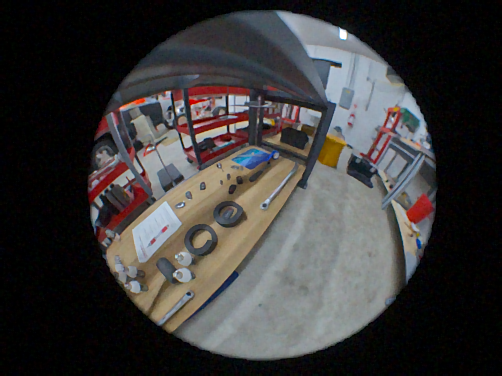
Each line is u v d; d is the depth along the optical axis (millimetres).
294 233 623
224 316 244
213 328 178
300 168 791
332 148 1142
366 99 1529
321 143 642
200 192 531
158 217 370
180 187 538
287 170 751
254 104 465
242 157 823
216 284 245
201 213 442
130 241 229
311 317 243
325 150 1231
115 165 251
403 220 443
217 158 1184
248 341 148
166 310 108
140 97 145
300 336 162
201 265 283
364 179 1152
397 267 282
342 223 680
